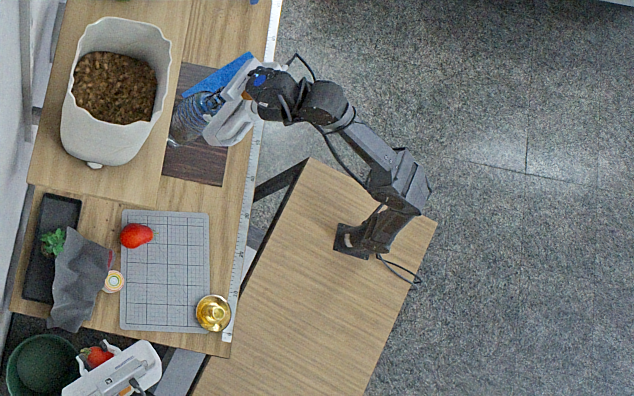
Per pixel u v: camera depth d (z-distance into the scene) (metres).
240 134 0.990
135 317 1.241
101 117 0.707
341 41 2.349
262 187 1.662
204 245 1.272
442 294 2.156
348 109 0.882
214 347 1.233
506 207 2.222
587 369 2.108
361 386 1.299
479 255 2.185
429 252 2.186
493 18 2.374
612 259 2.186
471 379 2.098
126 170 0.779
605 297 2.159
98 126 0.635
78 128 0.667
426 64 2.332
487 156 2.260
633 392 2.094
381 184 0.972
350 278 1.345
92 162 0.773
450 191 2.232
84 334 2.118
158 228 1.279
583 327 2.137
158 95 0.685
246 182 1.302
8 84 0.572
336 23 2.364
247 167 1.310
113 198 0.772
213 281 1.260
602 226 2.210
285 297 1.335
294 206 1.377
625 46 2.354
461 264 2.178
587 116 2.295
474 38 2.356
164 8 0.826
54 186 0.775
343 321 1.326
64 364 2.093
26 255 1.268
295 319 1.326
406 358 2.111
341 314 1.329
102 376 0.974
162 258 1.266
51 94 0.799
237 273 1.262
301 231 1.365
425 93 2.308
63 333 2.118
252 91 0.924
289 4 2.379
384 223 1.137
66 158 0.782
